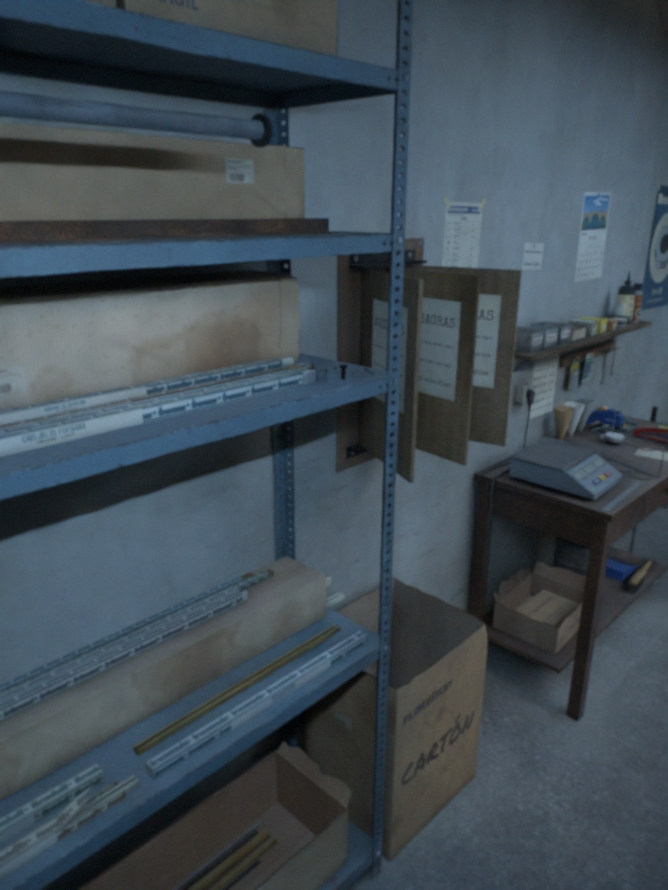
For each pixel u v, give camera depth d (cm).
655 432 302.8
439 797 218.7
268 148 138.6
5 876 113.3
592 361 314.2
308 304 182.3
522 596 304.5
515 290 191.7
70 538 148.0
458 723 216.6
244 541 185.7
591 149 273.2
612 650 303.4
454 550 269.2
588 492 238.3
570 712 262.2
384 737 184.9
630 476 262.8
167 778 132.9
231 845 197.1
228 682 159.8
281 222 134.5
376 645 173.6
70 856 118.1
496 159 228.4
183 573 173.0
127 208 120.0
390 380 150.7
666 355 392.4
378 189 191.3
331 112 172.6
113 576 158.2
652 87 299.5
